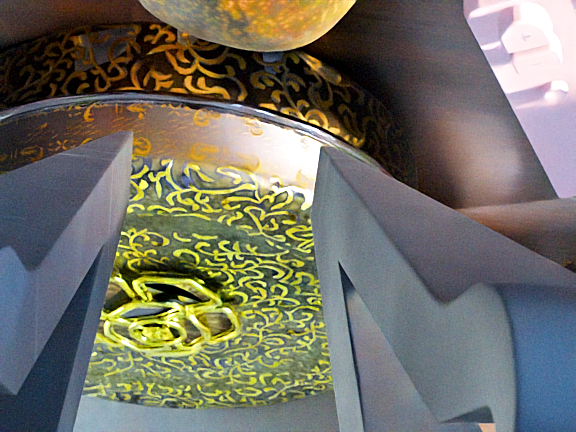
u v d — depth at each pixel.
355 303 0.149
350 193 0.148
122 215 0.163
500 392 0.097
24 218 0.125
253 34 0.307
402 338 0.124
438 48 0.434
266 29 0.305
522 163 0.489
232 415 0.611
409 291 0.123
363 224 0.141
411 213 0.140
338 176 0.154
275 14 0.301
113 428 0.602
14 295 0.104
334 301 0.154
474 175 0.498
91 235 0.140
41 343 0.118
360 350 0.144
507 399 0.096
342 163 0.158
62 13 0.427
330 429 0.613
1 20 0.432
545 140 0.423
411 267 0.122
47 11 0.427
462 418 0.109
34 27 0.434
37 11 0.427
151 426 0.605
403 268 0.125
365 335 0.146
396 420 0.139
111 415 0.606
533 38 0.369
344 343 0.148
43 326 0.118
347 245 0.148
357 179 0.151
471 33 0.426
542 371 0.095
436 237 0.132
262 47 0.314
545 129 0.418
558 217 0.521
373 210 0.139
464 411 0.105
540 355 0.095
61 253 0.123
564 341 0.096
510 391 0.095
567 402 0.094
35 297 0.113
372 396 0.140
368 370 0.143
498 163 0.490
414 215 0.139
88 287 0.146
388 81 0.451
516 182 0.501
